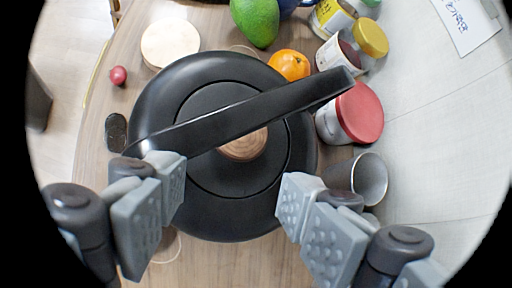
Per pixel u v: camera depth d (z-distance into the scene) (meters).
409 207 0.223
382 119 0.286
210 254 0.204
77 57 0.843
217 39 0.306
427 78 0.242
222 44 0.306
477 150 0.156
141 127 0.146
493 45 0.146
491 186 0.126
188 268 0.187
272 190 0.169
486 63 0.157
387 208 0.255
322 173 0.300
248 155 0.152
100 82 0.216
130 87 0.233
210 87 0.179
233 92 0.186
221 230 0.144
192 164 0.153
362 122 0.269
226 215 0.148
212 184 0.154
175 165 0.058
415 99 0.257
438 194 0.190
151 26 0.247
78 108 0.784
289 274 0.227
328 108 0.294
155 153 0.061
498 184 0.118
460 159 0.175
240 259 0.215
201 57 0.186
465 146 0.173
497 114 0.138
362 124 0.268
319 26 0.369
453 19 0.201
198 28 0.299
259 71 0.203
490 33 0.148
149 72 0.249
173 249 0.190
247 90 0.192
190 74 0.175
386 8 0.330
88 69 0.862
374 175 0.272
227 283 0.195
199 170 0.153
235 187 0.160
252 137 0.158
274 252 0.234
